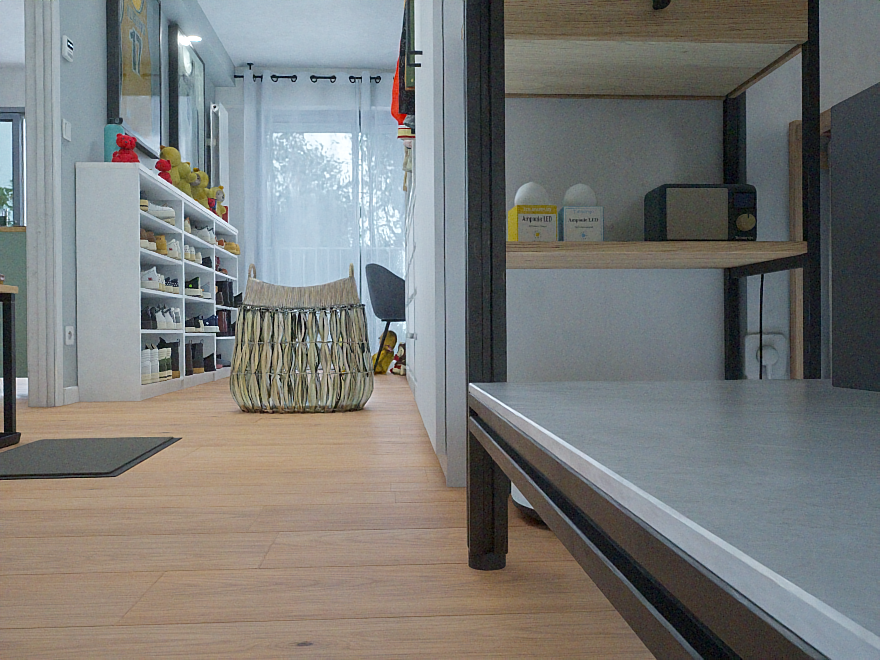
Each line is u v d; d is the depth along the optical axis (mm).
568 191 1340
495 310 991
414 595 900
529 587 925
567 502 483
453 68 1529
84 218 3568
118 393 3580
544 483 544
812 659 183
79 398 3569
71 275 3525
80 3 3652
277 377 2940
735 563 224
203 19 5387
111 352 3578
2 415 2982
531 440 551
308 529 1208
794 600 191
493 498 993
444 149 1530
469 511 995
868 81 1551
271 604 874
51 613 850
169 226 4091
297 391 2941
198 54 5666
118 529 1216
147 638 778
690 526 258
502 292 991
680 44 1251
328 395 3274
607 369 1551
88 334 3571
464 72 1019
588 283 1548
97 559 1054
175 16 5058
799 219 1508
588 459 392
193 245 4959
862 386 818
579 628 796
